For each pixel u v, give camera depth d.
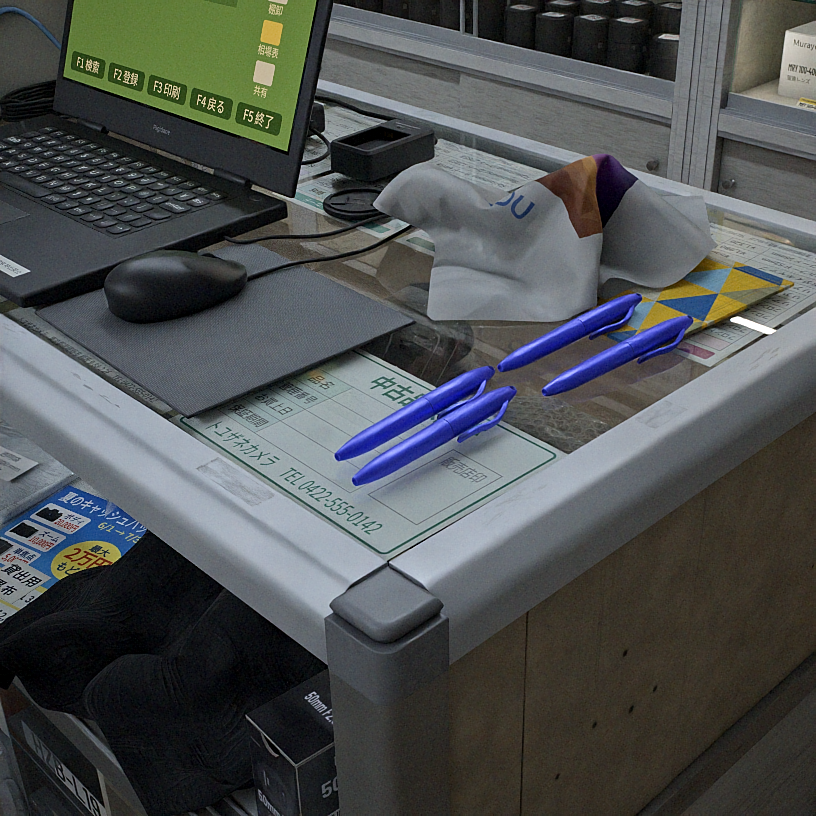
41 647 0.961
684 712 0.862
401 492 0.676
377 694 0.577
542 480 0.664
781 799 1.089
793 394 0.770
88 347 0.810
